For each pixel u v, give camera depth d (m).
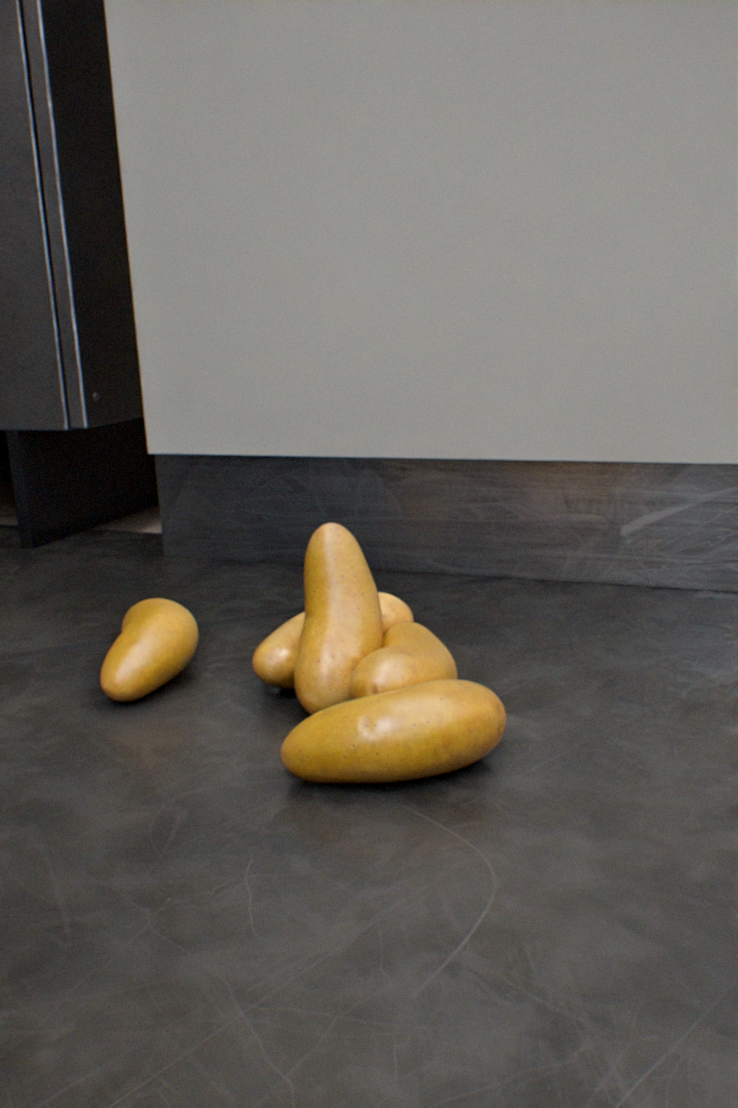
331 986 0.343
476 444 0.808
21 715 0.590
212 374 0.882
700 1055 0.305
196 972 0.353
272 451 0.879
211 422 0.895
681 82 0.690
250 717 0.573
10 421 0.986
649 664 0.628
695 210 0.706
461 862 0.415
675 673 0.611
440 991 0.338
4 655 0.697
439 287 0.788
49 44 0.882
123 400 1.008
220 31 0.804
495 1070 0.303
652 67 0.695
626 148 0.713
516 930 0.369
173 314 0.883
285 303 0.840
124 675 0.588
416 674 0.521
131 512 1.167
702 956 0.350
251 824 0.454
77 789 0.494
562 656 0.648
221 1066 0.309
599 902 0.384
